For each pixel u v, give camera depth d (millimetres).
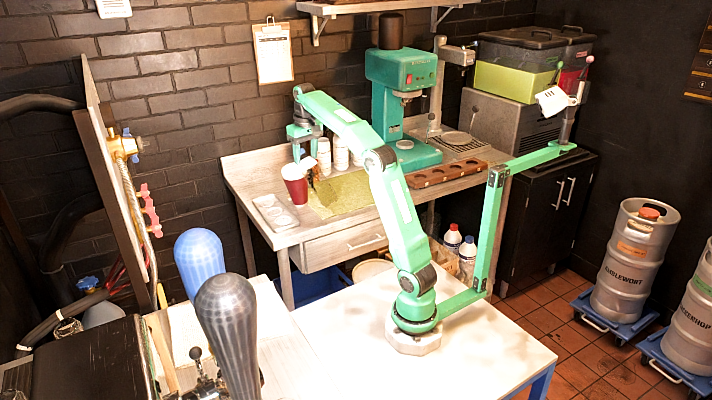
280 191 1725
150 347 478
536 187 2069
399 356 1233
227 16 1631
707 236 1966
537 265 2397
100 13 1403
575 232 2461
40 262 1511
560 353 2113
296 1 1737
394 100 1922
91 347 466
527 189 2056
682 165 1980
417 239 1154
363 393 1130
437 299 1435
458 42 2239
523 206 2105
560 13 2299
